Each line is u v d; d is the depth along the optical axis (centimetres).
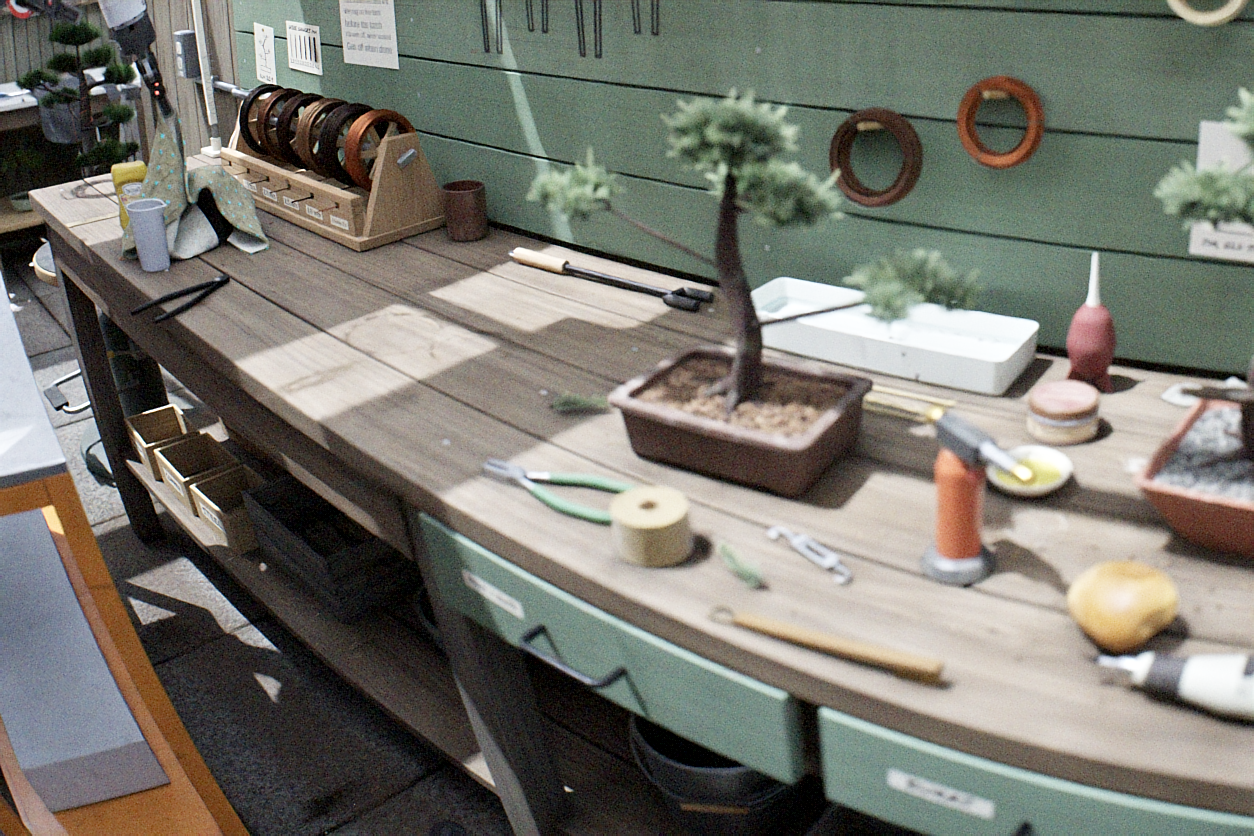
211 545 149.7
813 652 68.7
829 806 99.6
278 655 150.7
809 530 86.1
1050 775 57.3
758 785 99.2
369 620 139.4
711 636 70.9
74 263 155.9
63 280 166.7
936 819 62.2
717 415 95.8
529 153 165.5
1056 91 120.3
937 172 128.9
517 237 166.3
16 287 303.0
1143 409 106.8
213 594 164.2
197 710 126.5
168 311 121.6
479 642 95.3
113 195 171.8
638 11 150.0
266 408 110.2
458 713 120.6
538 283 146.1
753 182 103.2
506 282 145.9
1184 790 52.4
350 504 102.0
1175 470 81.3
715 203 146.7
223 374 116.7
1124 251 119.1
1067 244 122.6
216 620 155.8
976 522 78.4
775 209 93.6
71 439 209.5
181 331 119.1
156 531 177.8
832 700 65.8
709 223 147.7
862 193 129.5
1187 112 112.9
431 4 174.9
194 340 116.6
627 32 151.5
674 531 79.8
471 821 119.1
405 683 125.1
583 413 107.3
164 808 82.0
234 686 137.2
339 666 125.4
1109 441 100.5
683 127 95.9
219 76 230.2
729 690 70.6
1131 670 61.2
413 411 104.0
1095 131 118.4
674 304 138.6
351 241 154.9
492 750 98.6
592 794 107.8
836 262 137.6
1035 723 59.6
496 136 169.3
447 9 172.6
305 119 169.0
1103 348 110.5
